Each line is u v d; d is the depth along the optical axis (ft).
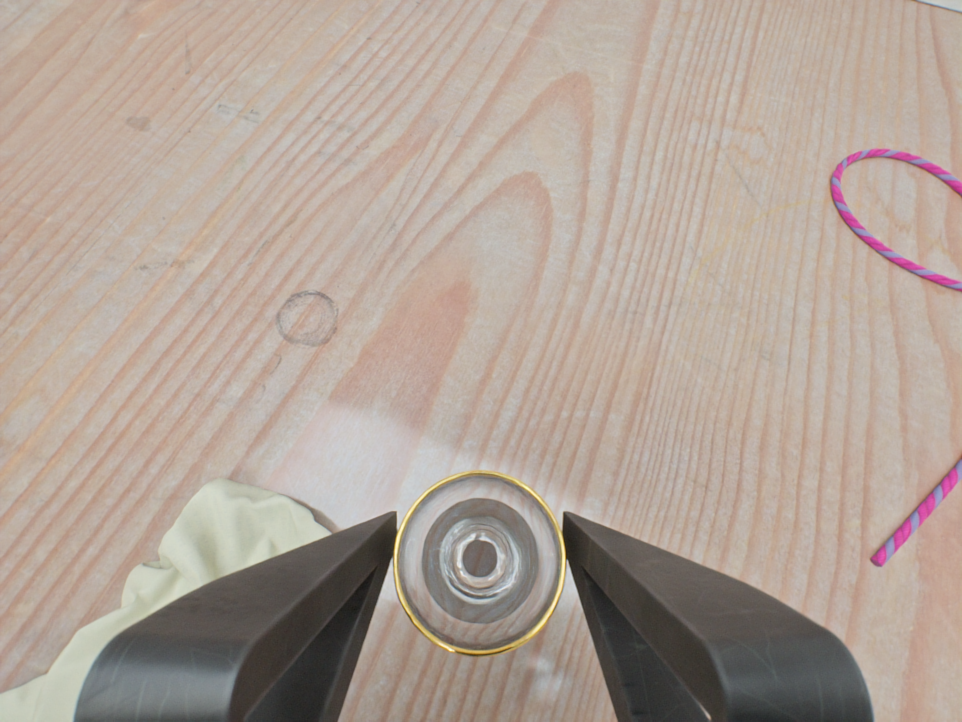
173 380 0.805
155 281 0.875
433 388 0.807
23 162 0.974
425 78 1.082
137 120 1.022
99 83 1.061
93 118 1.022
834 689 0.203
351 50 1.113
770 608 0.246
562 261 0.905
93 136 1.003
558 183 0.975
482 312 0.862
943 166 1.009
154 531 0.716
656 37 1.147
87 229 0.916
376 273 0.889
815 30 1.165
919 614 0.690
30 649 0.657
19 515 0.721
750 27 1.165
